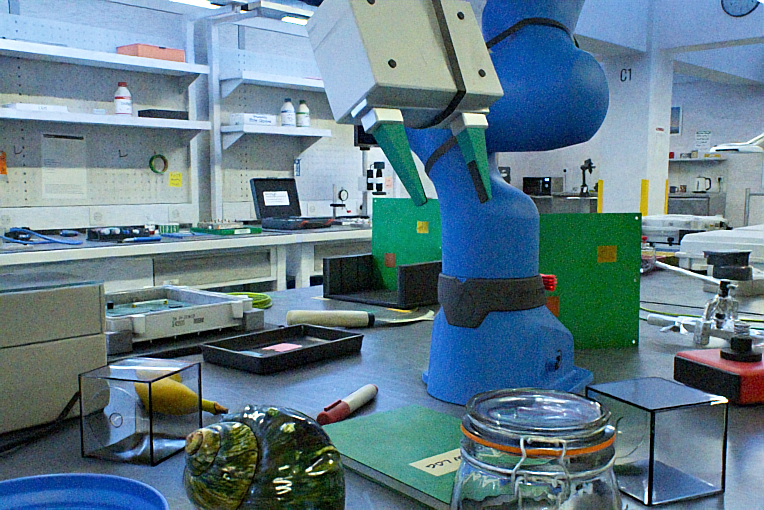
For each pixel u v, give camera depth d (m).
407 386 0.951
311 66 4.659
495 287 0.856
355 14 0.521
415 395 0.911
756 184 10.454
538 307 0.893
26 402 0.776
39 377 0.783
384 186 5.206
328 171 4.824
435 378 0.908
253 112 4.373
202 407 0.830
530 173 12.754
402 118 0.536
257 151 4.414
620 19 7.211
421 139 0.892
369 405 0.871
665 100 7.909
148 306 1.305
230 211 4.263
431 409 0.815
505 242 0.855
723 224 2.734
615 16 7.137
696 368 0.915
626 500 0.615
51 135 3.557
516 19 0.876
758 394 0.863
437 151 0.874
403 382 0.970
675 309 1.518
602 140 8.013
